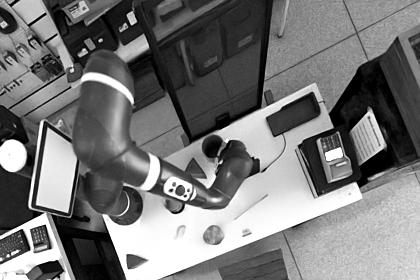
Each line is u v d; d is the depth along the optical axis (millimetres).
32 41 1373
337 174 883
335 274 1721
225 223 1106
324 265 1732
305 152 958
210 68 966
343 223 1695
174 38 798
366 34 1613
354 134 933
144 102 1871
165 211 1156
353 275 1699
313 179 980
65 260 1291
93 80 421
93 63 422
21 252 1292
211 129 1337
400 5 1570
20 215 1557
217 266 1876
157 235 1169
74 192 780
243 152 666
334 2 1639
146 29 742
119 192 853
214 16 777
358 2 1613
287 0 1468
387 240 1649
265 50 967
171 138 1895
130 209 1108
